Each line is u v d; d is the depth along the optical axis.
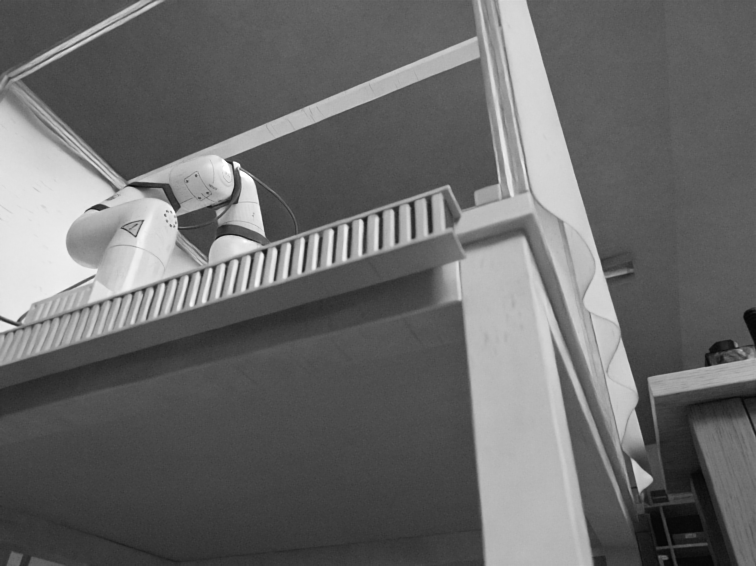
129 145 2.580
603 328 0.624
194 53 2.224
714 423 0.756
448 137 2.521
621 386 0.733
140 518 1.004
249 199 1.053
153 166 2.675
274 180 2.733
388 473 0.812
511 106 0.472
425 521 0.995
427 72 1.207
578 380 0.572
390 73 1.220
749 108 2.199
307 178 2.720
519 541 0.302
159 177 0.987
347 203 2.845
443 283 0.417
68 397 0.535
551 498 0.307
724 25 1.998
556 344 0.447
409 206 0.419
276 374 0.489
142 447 0.749
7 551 4.308
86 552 1.073
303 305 0.467
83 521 1.023
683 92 2.295
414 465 0.786
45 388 0.558
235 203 1.037
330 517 0.984
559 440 0.322
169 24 2.133
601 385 1.117
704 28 2.043
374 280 0.426
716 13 1.979
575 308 1.262
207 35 2.165
